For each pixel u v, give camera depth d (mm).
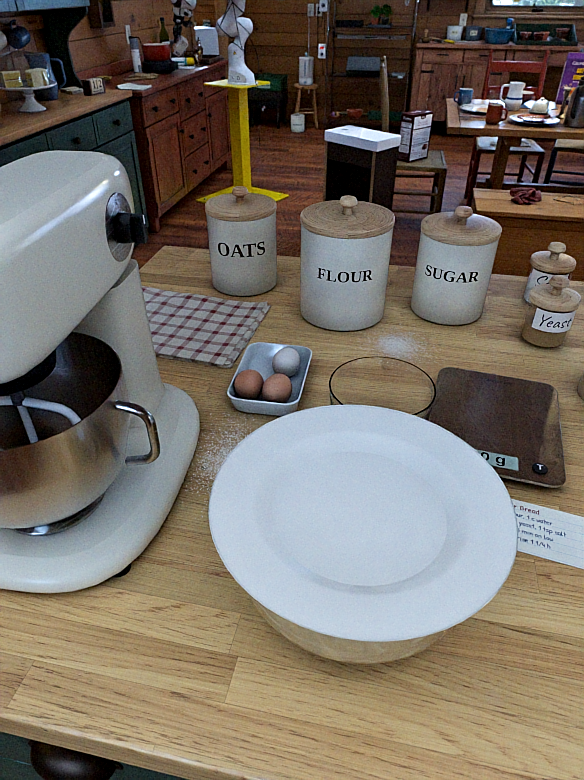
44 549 561
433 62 5780
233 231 1006
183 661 505
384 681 491
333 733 457
